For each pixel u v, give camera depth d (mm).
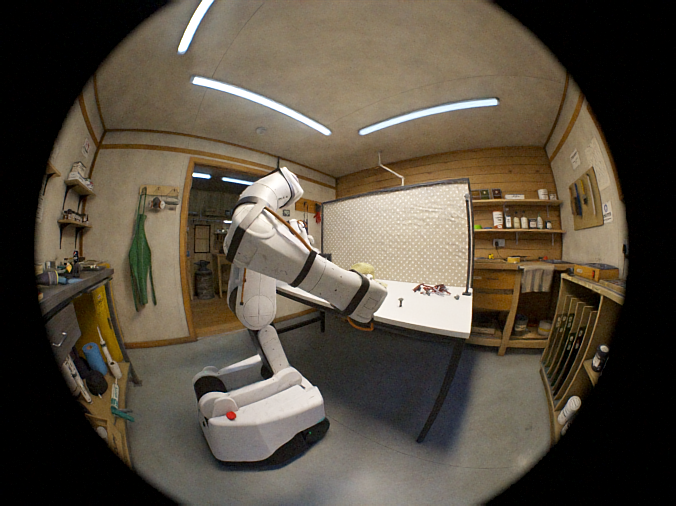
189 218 3046
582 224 412
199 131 1329
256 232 283
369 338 1877
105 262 751
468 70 557
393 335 1903
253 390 557
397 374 1188
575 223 531
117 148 683
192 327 1453
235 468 304
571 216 600
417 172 2174
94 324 382
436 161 1971
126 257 957
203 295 2949
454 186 1112
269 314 640
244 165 1907
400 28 410
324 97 1166
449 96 910
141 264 1014
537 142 847
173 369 905
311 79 947
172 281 1346
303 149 2095
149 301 1130
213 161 1599
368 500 187
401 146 1917
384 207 1547
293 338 1876
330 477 349
